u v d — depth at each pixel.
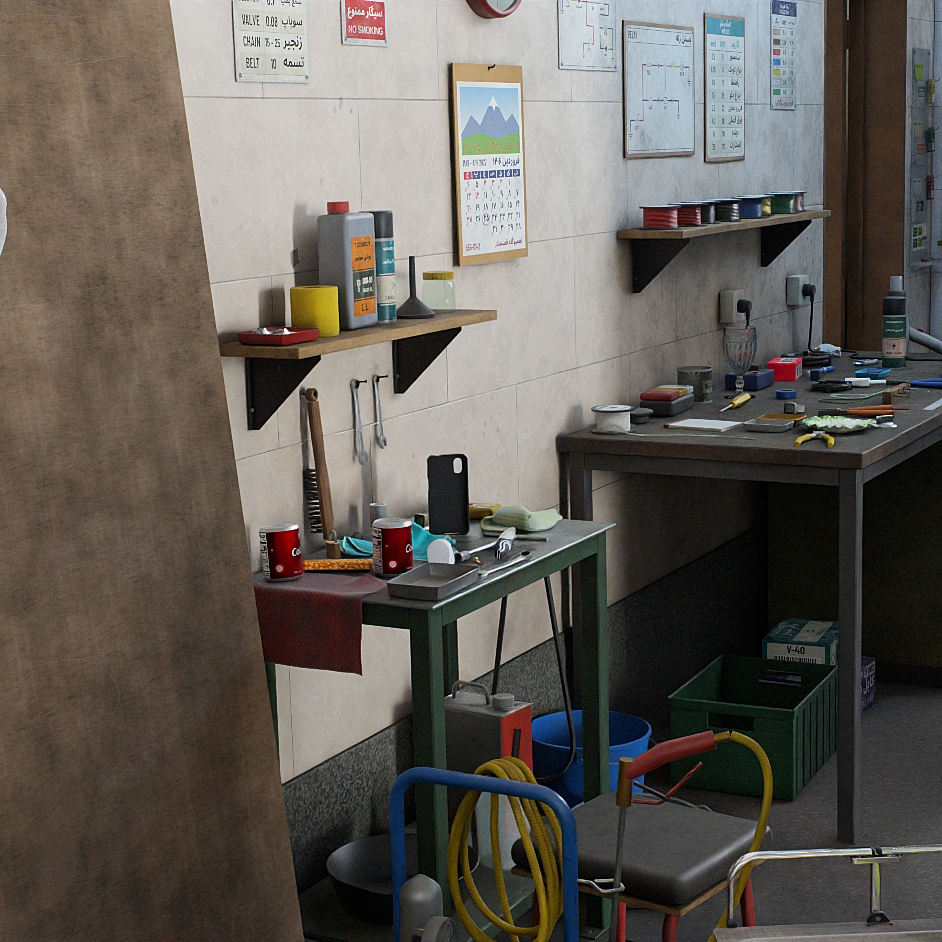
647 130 4.559
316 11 3.285
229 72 3.074
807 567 5.288
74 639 2.629
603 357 4.425
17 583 2.536
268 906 2.989
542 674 4.219
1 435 2.525
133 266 2.784
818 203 5.739
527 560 3.247
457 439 3.824
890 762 4.567
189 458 2.875
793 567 5.308
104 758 2.670
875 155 6.559
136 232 2.794
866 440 4.040
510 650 4.090
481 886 3.364
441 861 3.044
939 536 5.090
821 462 3.926
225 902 2.894
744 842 3.016
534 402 4.121
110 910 2.664
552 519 3.530
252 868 2.958
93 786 2.647
